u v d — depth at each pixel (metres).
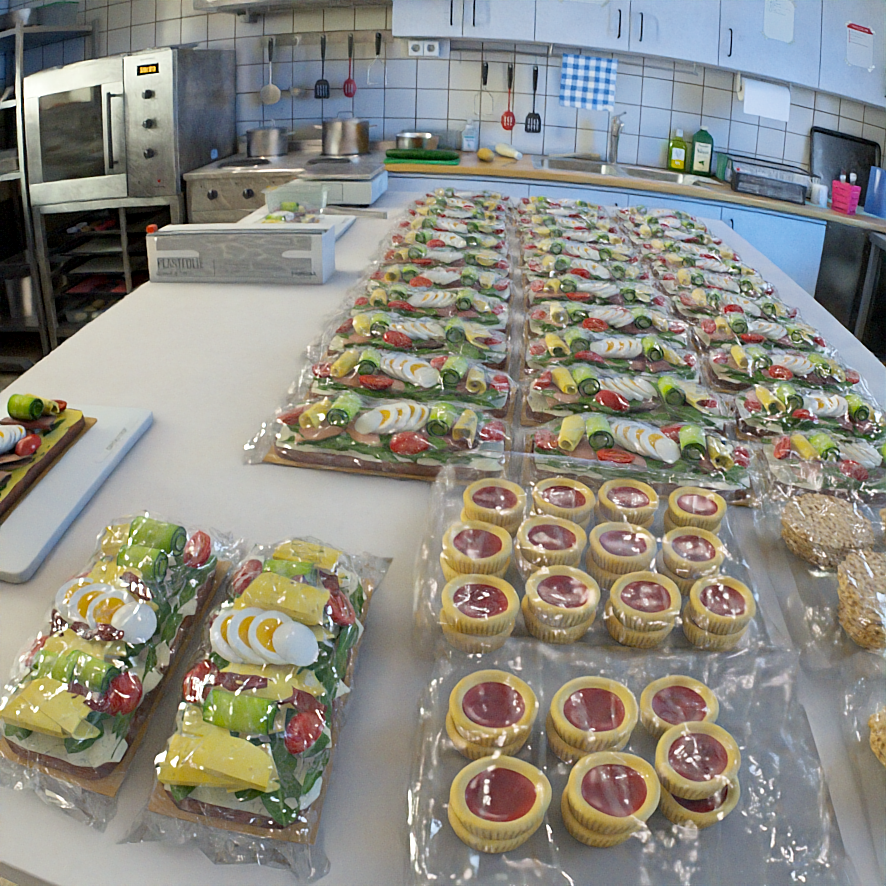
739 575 0.559
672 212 1.773
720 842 0.339
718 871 0.321
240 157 3.120
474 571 0.528
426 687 0.458
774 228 2.662
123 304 1.128
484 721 0.398
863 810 0.340
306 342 0.976
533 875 0.331
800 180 2.763
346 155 3.009
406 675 0.467
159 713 0.420
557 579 0.513
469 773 0.358
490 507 0.594
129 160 2.667
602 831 0.333
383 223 1.639
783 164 3.037
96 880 0.301
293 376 0.878
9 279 3.115
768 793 0.366
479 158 2.961
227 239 1.182
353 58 3.060
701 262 1.317
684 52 2.572
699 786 0.342
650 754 0.404
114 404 0.803
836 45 2.416
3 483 0.592
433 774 0.395
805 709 0.425
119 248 3.065
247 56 3.082
